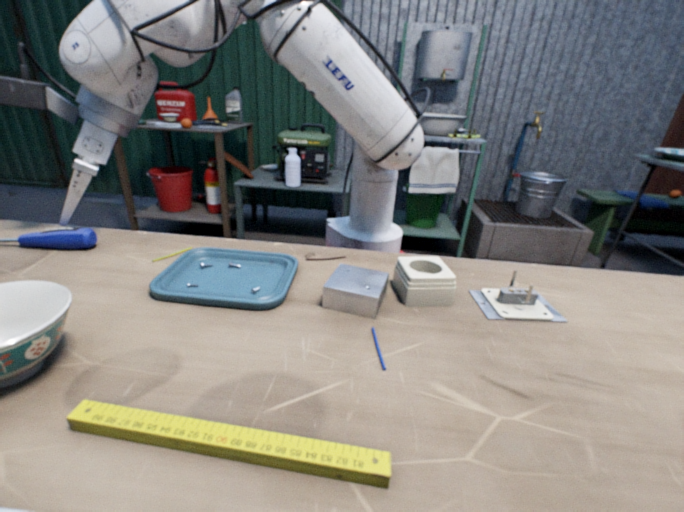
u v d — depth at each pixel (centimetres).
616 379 31.6
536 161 268.5
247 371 30.4
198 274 45.1
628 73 240.4
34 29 265.2
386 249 62.4
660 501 22.0
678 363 34.0
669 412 28.5
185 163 299.3
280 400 27.8
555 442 25.5
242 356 32.1
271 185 216.3
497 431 26.1
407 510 20.9
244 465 22.9
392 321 38.1
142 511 20.2
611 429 26.7
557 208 281.8
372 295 37.4
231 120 248.1
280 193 300.2
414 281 39.8
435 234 234.2
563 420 27.3
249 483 21.9
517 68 245.7
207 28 46.9
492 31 236.7
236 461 23.1
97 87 45.1
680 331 38.9
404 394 28.9
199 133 285.6
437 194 231.0
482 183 279.5
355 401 28.0
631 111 249.7
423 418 26.9
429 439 25.2
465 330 37.3
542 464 23.9
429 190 211.4
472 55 230.0
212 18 46.3
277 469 22.7
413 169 206.7
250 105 273.9
